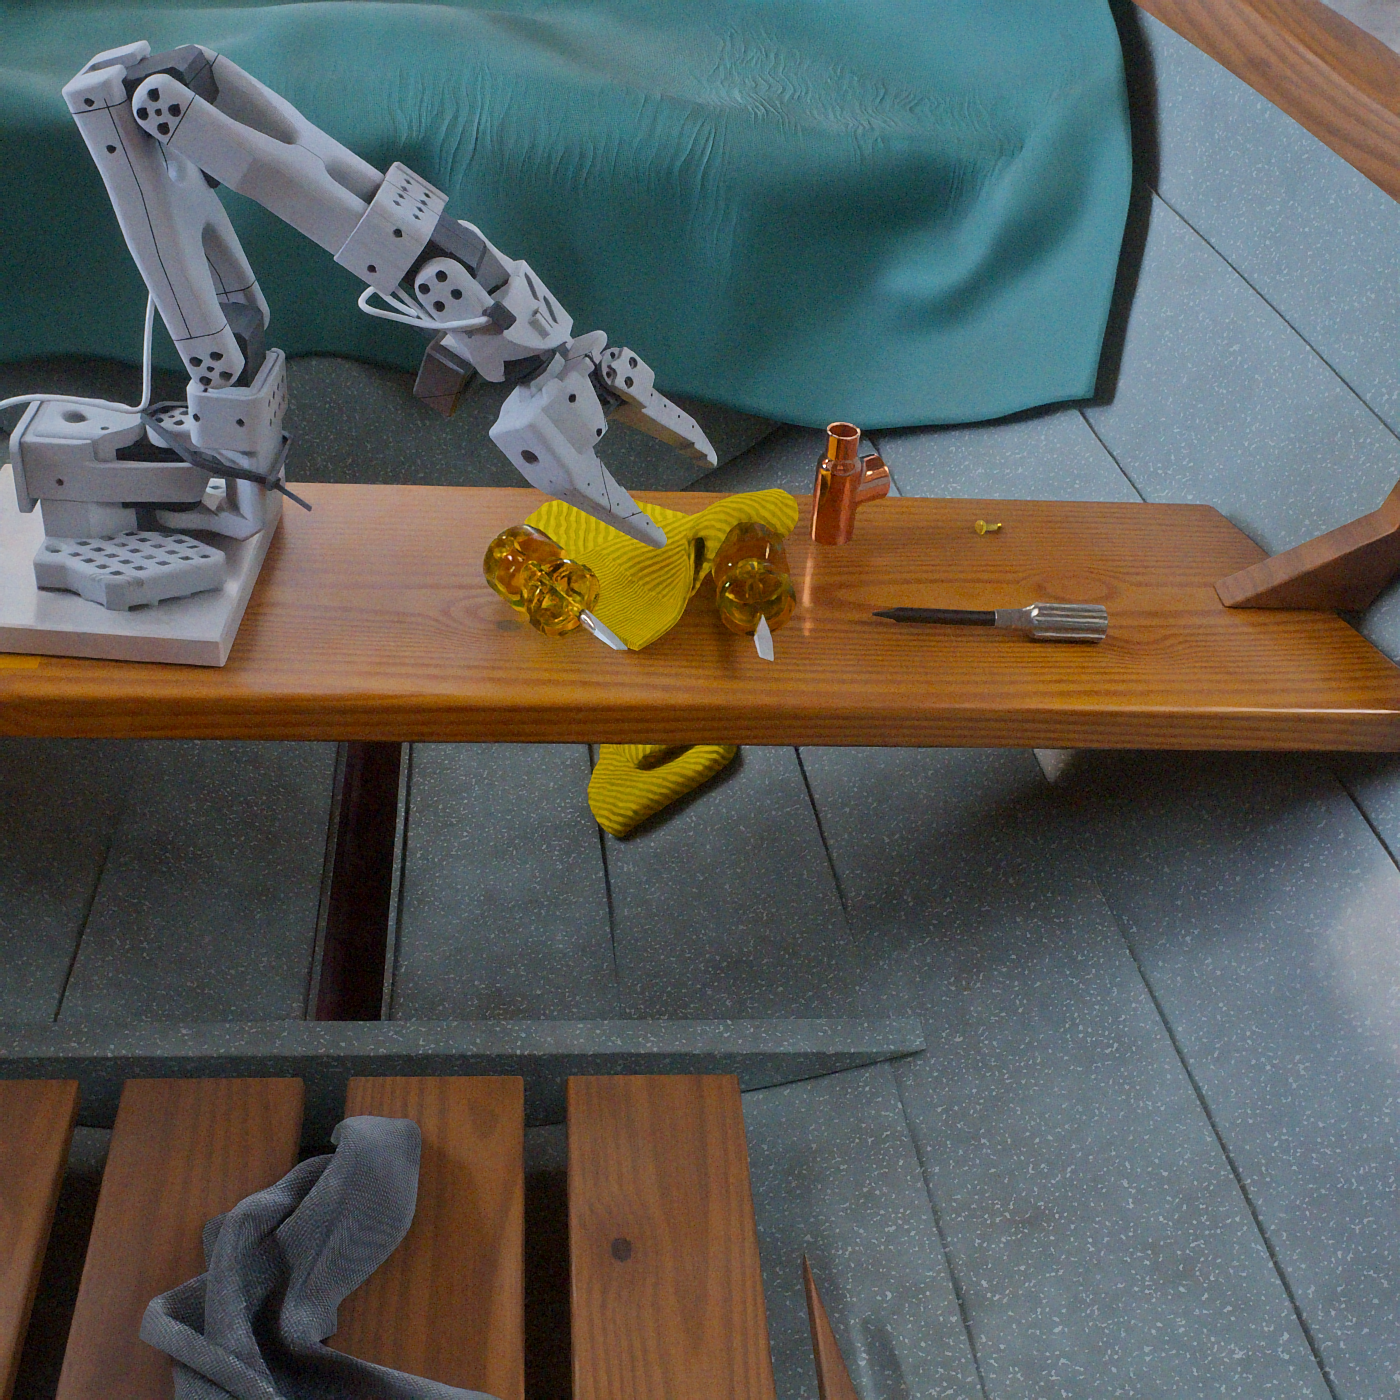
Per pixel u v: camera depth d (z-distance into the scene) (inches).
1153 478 46.31
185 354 34.28
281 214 32.88
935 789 45.54
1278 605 40.58
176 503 36.99
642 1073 40.67
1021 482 48.90
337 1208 33.31
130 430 36.29
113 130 32.25
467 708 36.24
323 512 41.03
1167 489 45.90
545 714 36.46
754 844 46.47
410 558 39.85
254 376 35.57
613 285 50.79
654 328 51.51
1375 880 38.48
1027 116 50.90
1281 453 43.70
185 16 51.73
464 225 34.63
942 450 51.10
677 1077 39.46
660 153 48.94
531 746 51.16
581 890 46.71
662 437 37.37
